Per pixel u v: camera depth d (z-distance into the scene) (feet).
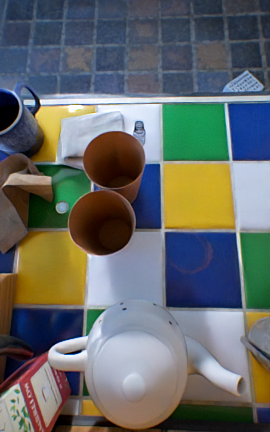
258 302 1.147
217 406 1.059
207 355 0.894
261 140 1.343
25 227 1.244
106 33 5.407
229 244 1.216
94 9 5.582
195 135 1.367
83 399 1.089
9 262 1.243
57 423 1.042
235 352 1.102
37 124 1.298
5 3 5.748
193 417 1.051
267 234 1.221
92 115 1.347
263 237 1.218
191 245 1.223
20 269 1.232
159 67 5.143
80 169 1.348
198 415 1.052
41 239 1.264
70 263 1.228
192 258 1.208
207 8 5.449
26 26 5.547
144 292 1.180
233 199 1.276
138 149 0.951
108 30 5.425
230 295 1.160
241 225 1.237
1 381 1.094
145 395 0.736
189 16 5.428
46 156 1.376
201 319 1.141
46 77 5.196
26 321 1.171
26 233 1.227
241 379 0.778
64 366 0.803
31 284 1.212
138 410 0.736
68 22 5.525
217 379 0.786
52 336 1.151
